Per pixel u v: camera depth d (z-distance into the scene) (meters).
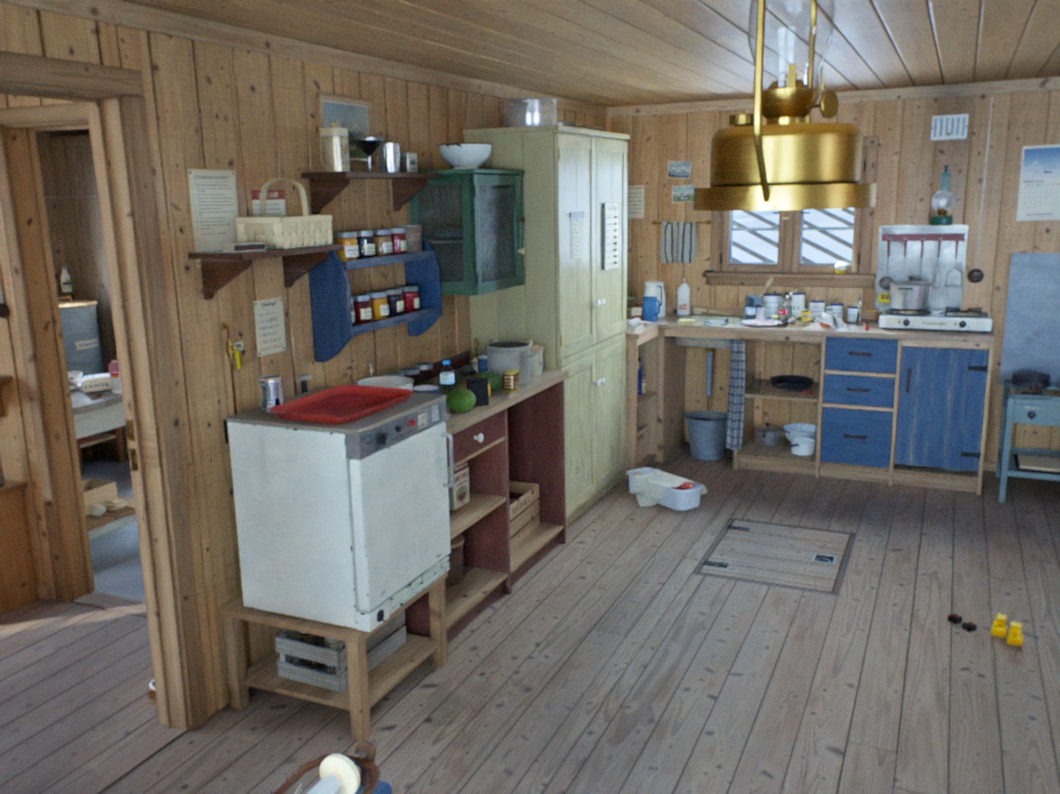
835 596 3.935
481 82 4.503
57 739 3.025
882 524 4.757
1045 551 4.379
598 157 4.714
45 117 3.499
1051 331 5.310
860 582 4.070
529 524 4.390
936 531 4.649
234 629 3.103
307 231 3.081
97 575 4.325
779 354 5.988
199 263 2.931
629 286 6.309
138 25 2.640
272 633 3.396
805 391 5.668
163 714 3.070
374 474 2.832
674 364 5.989
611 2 2.727
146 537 2.917
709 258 6.047
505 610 3.861
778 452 5.716
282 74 3.229
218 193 2.988
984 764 2.795
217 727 3.063
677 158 6.001
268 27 3.037
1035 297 5.308
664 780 2.738
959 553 4.370
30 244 3.740
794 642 3.546
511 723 3.043
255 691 3.278
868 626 3.665
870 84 5.164
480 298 4.555
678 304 6.096
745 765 2.802
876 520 4.815
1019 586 4.007
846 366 5.322
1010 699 3.140
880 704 3.118
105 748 2.967
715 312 6.031
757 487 5.377
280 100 3.228
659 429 5.868
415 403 3.076
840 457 5.440
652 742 2.925
